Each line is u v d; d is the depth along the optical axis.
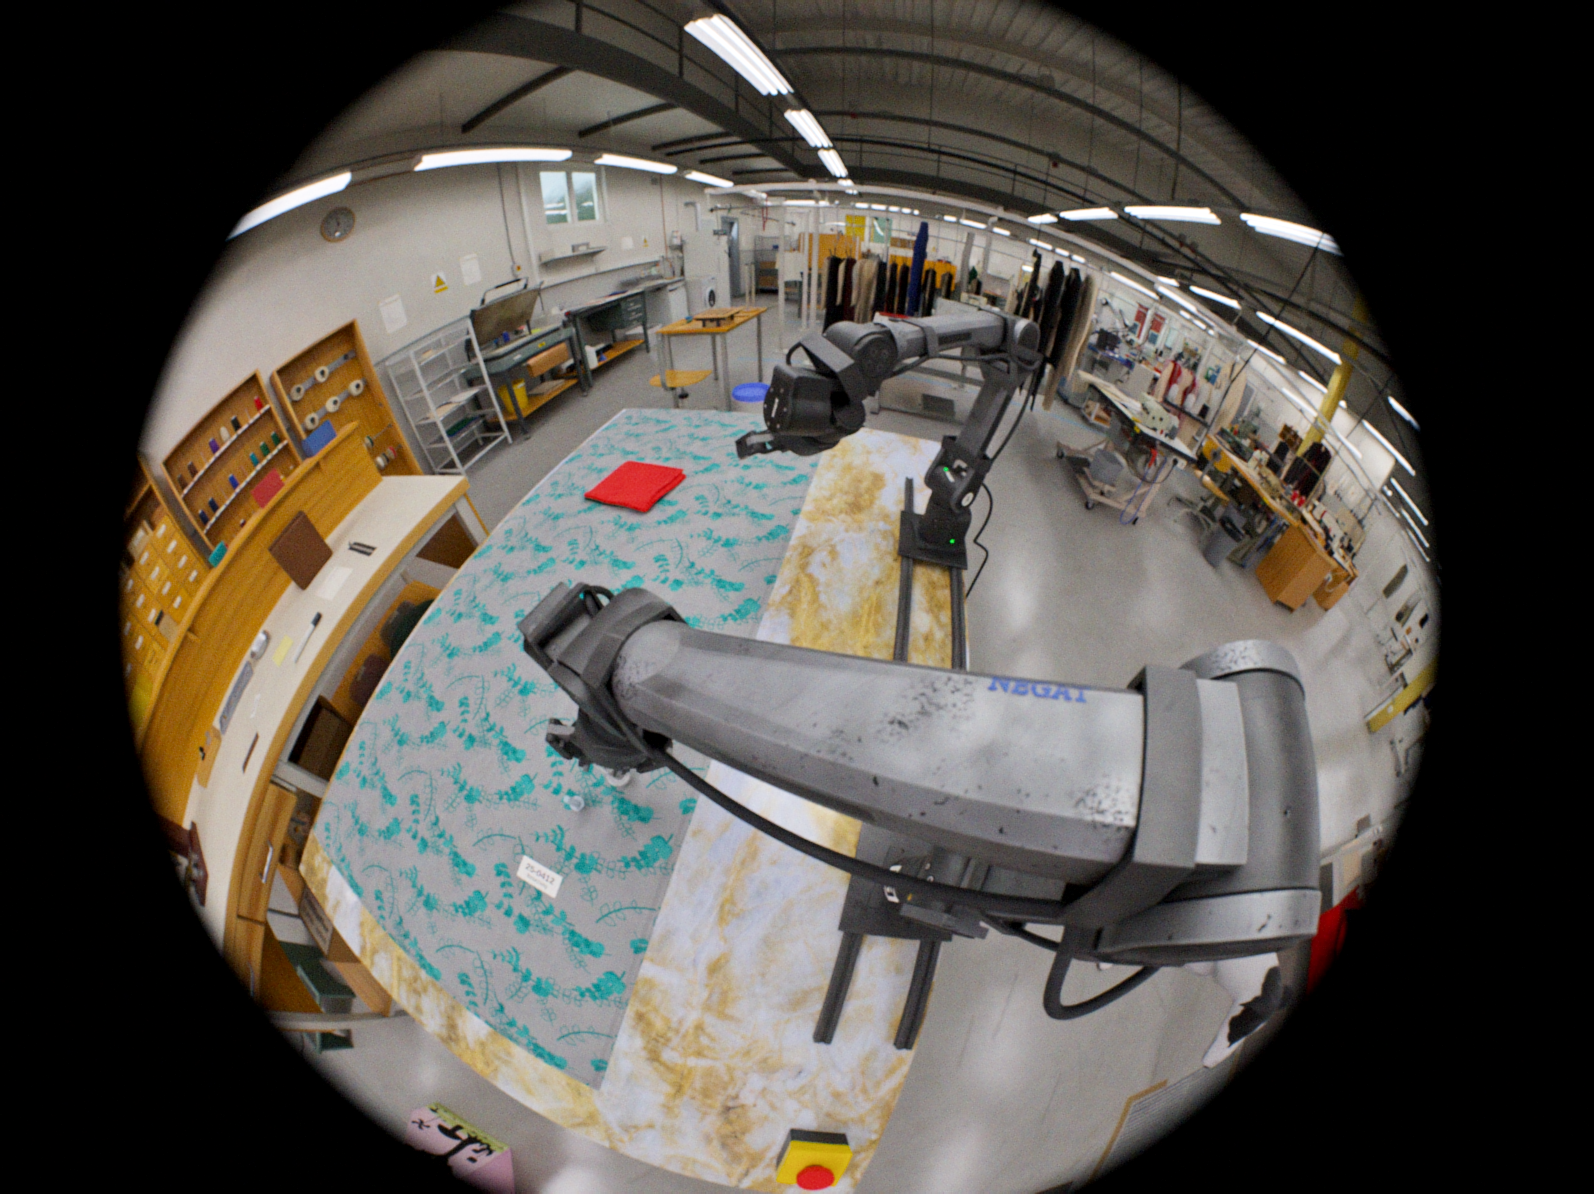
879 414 2.942
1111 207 1.905
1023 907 0.082
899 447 1.000
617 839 0.409
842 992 0.282
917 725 0.095
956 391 3.495
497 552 0.742
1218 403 1.136
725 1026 0.264
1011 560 1.871
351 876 0.272
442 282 1.732
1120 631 1.566
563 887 0.360
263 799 0.236
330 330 1.003
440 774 0.429
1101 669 1.433
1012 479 2.400
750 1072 0.222
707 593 0.664
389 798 0.382
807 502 0.827
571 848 0.394
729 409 2.808
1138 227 2.179
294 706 0.367
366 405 1.588
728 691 0.133
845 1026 0.264
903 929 0.324
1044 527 2.069
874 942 0.334
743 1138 0.148
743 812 0.152
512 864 0.367
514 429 3.058
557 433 2.871
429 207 1.139
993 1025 0.609
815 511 0.807
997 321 0.374
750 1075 0.219
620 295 3.405
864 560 0.716
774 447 0.519
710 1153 0.125
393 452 1.896
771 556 0.720
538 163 1.742
